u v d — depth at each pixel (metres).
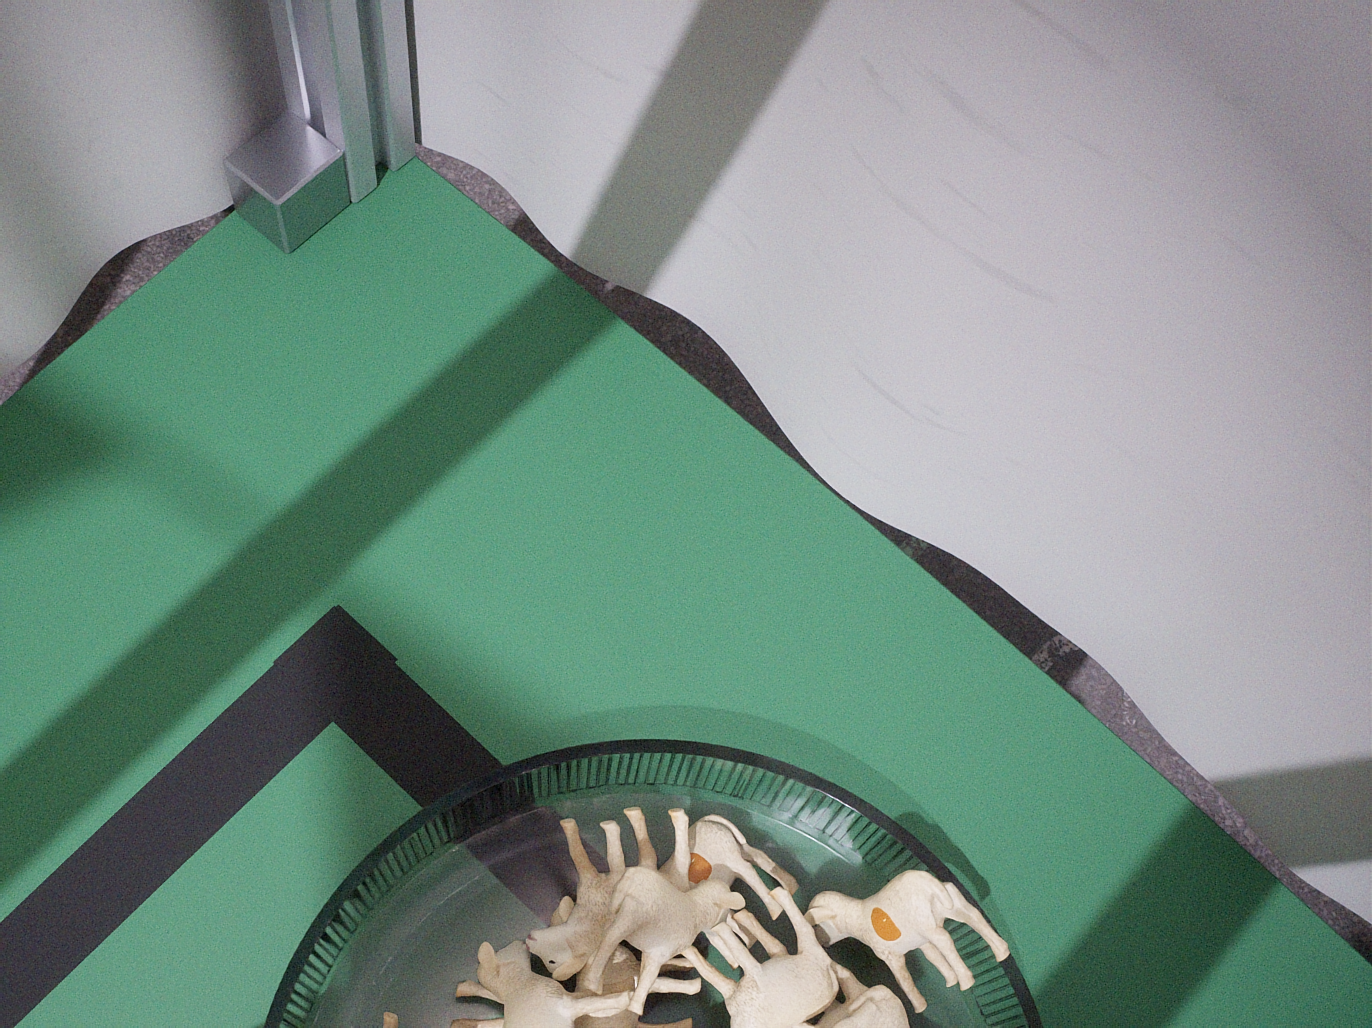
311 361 0.598
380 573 0.572
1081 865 0.538
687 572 0.571
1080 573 0.522
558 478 0.583
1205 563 0.465
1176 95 0.331
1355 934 1.366
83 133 0.541
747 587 0.569
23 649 0.565
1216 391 0.403
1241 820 1.398
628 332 0.601
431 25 0.554
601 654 0.562
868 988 0.501
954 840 0.541
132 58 0.517
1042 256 0.404
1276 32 0.300
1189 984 0.525
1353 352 0.354
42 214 0.554
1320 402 0.376
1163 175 0.354
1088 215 0.380
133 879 0.539
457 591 0.570
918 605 0.567
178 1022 0.525
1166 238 0.372
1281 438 0.397
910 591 0.568
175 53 0.525
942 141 0.397
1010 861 0.538
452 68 0.572
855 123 0.426
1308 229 0.337
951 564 1.475
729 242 0.539
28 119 0.514
